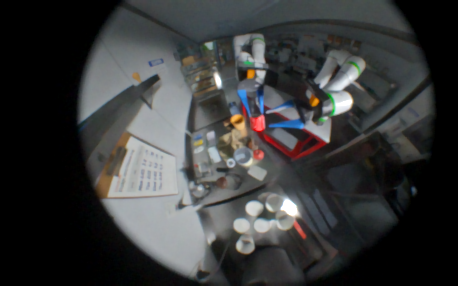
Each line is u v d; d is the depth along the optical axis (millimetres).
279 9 445
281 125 270
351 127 600
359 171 305
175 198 146
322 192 702
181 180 255
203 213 200
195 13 311
